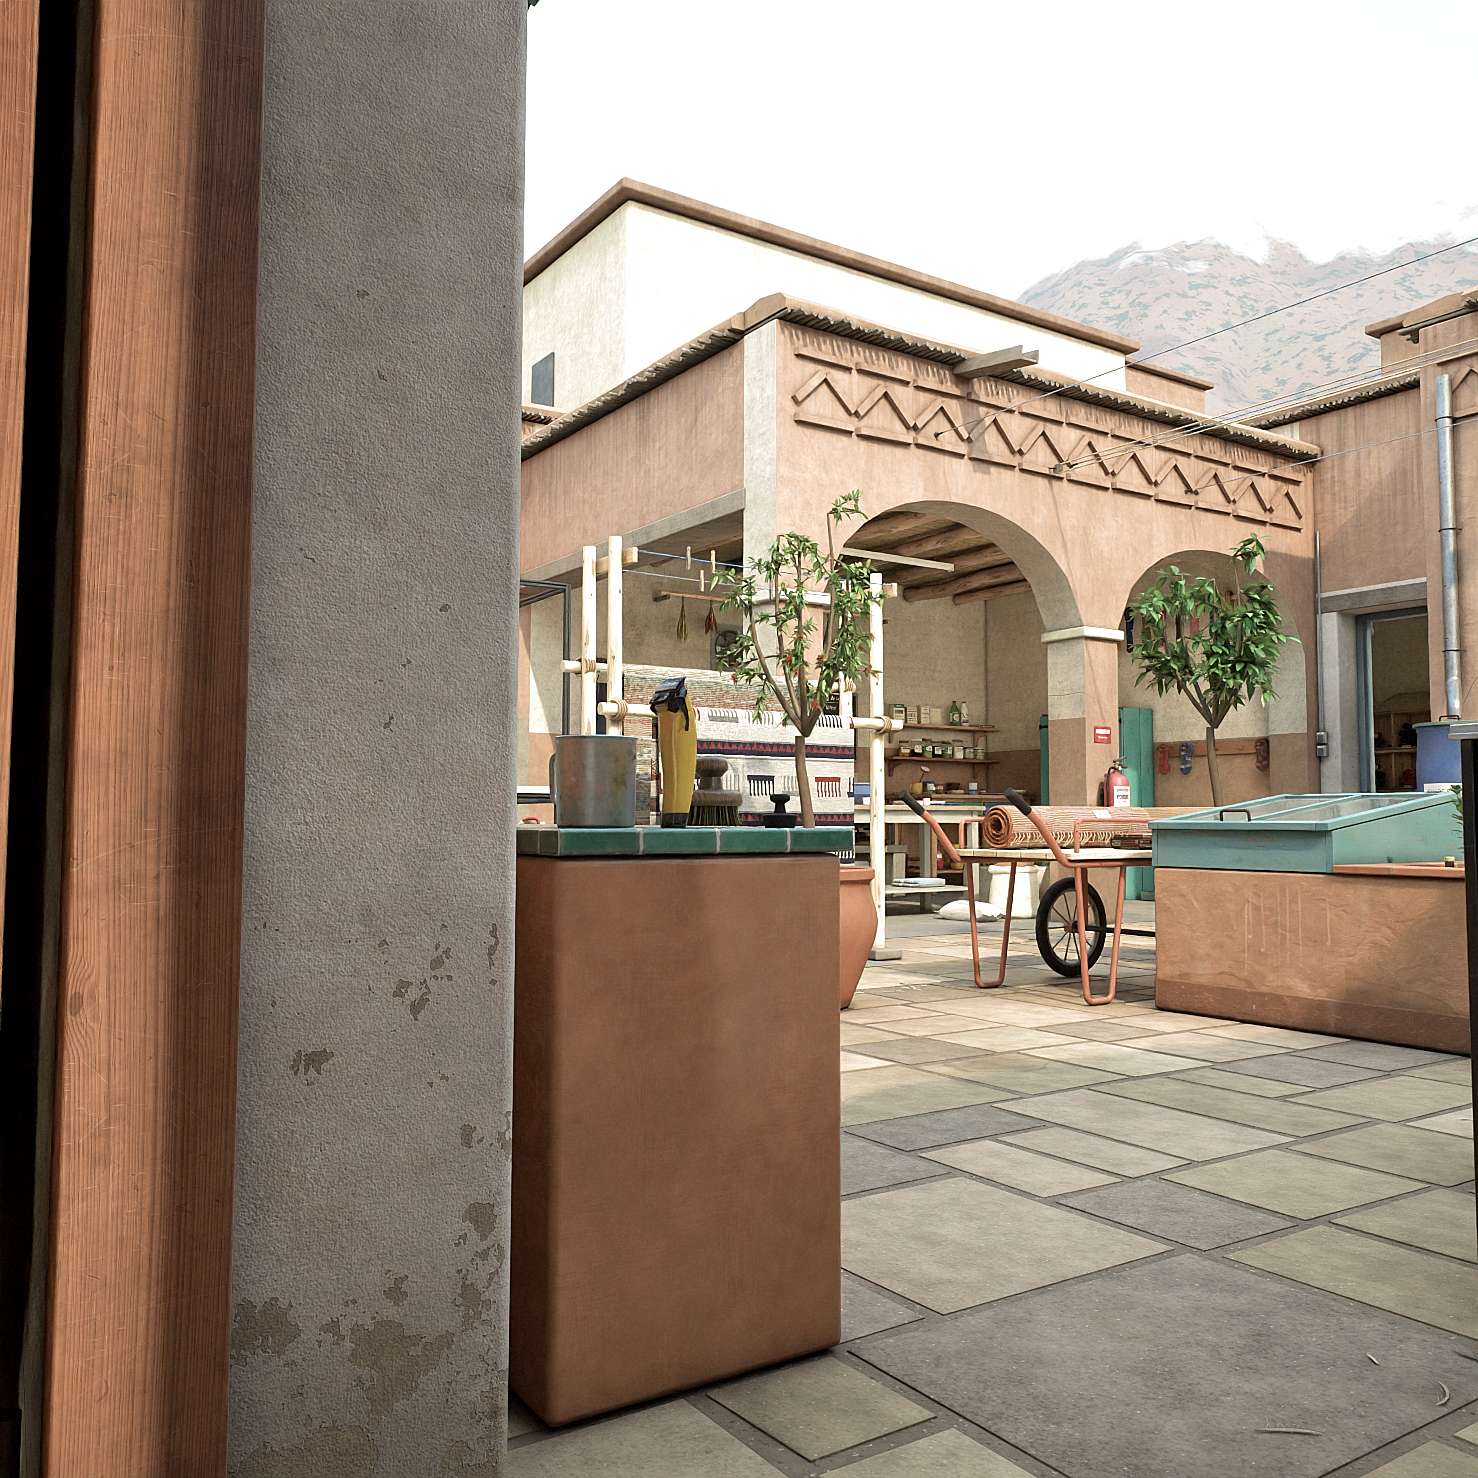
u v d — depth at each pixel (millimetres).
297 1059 966
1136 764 10100
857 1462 1251
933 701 11447
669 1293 1390
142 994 864
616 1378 1349
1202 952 4109
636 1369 1363
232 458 914
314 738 986
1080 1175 2259
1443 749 6800
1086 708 7694
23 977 1118
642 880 1397
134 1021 860
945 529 9096
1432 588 7421
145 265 888
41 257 1259
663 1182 1393
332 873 988
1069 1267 1796
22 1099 1090
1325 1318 1615
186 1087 876
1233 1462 1251
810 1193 1502
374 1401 986
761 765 5348
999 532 7599
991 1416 1346
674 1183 1400
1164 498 8166
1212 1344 1533
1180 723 10025
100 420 867
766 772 5360
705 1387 1422
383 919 1009
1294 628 8973
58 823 936
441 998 1032
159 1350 858
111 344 874
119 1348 845
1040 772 11226
